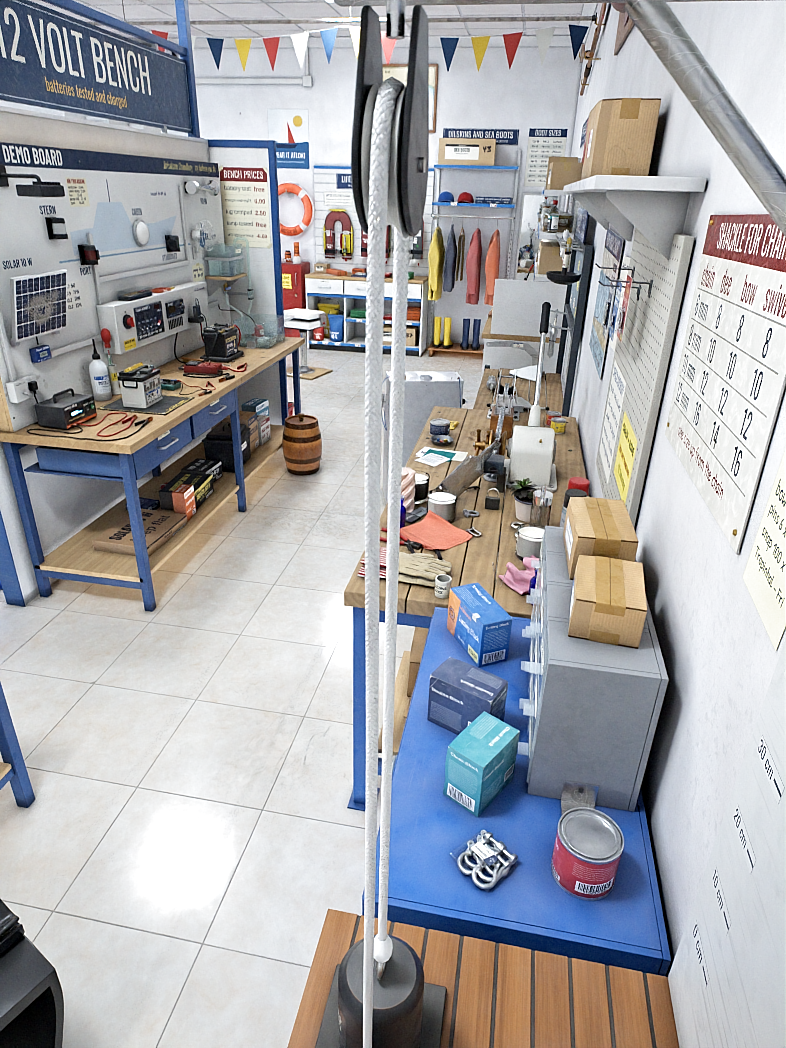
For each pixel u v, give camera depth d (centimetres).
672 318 140.8
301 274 831.7
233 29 720.6
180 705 265.6
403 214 36.3
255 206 465.6
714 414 107.5
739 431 94.8
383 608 185.9
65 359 320.1
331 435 561.0
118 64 356.3
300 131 795.0
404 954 78.5
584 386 325.1
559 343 483.6
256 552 378.3
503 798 122.3
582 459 283.9
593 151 185.5
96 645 298.7
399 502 50.3
